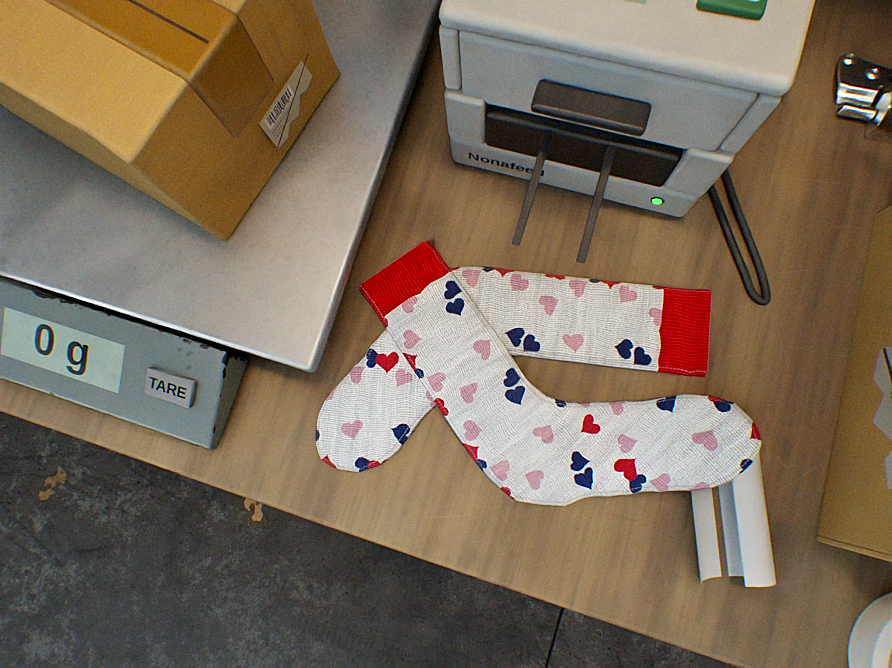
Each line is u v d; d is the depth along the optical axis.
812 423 0.428
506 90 0.367
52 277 0.433
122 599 1.349
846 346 0.435
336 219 0.420
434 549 0.438
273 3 0.337
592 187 0.448
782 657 0.406
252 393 0.469
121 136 0.310
